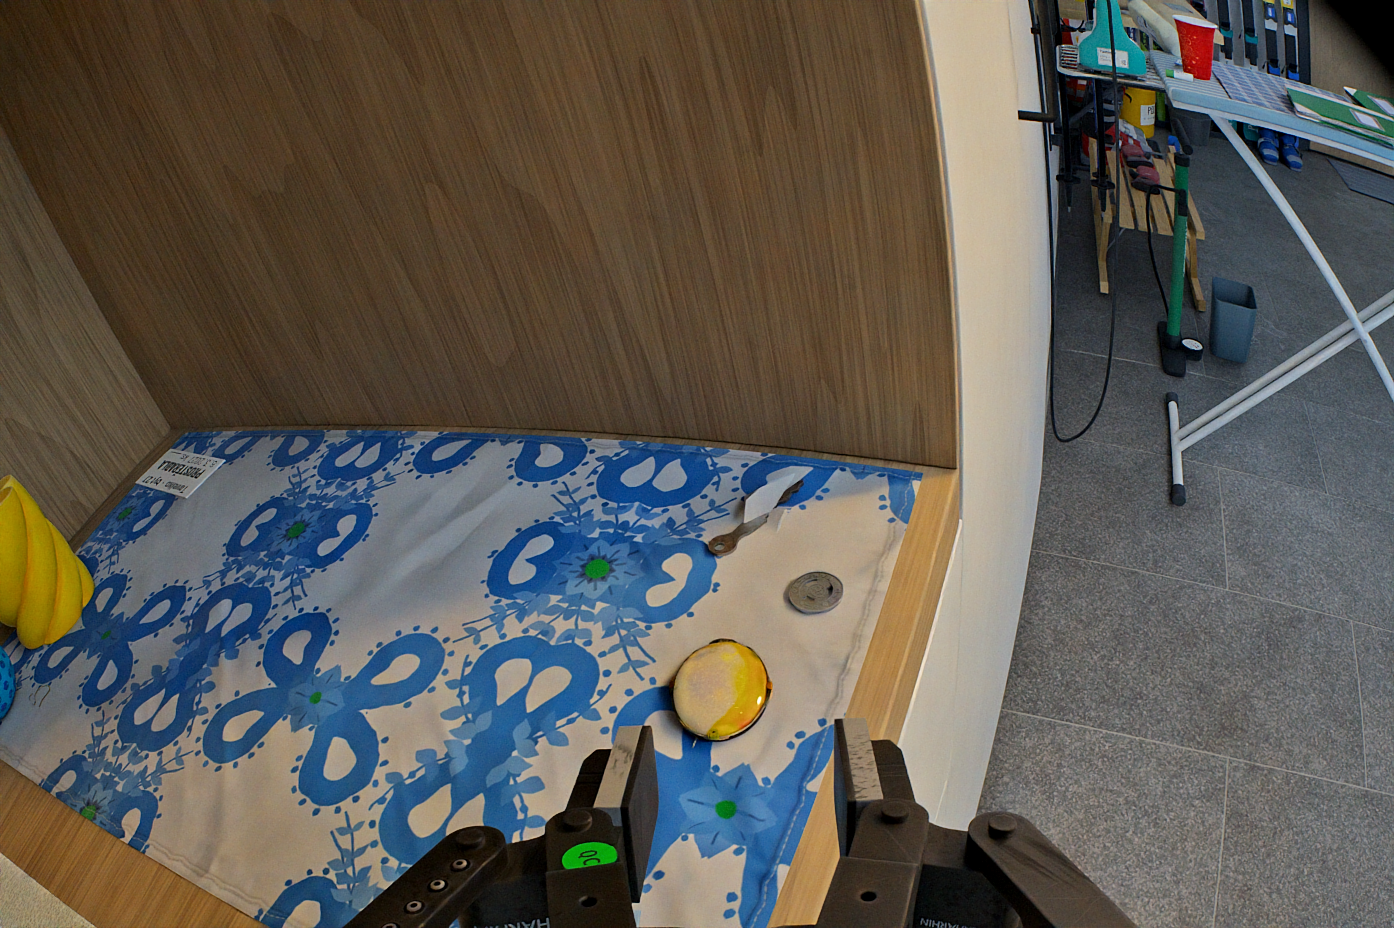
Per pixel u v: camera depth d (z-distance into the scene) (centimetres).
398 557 45.3
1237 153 257.6
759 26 26.0
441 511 46.9
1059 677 134.5
